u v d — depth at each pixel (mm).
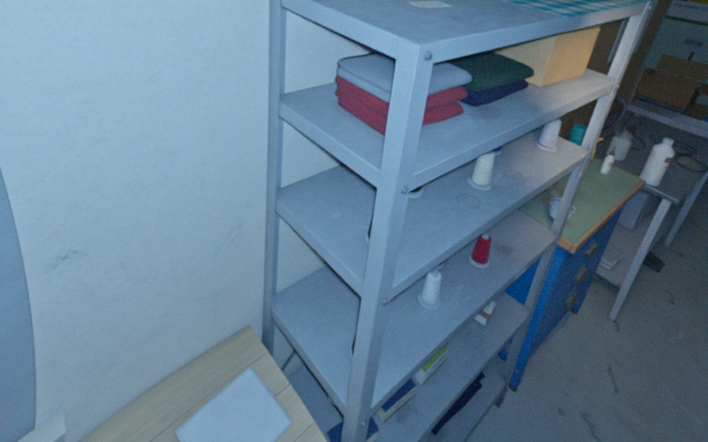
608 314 2578
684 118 2765
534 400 2082
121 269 907
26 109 695
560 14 947
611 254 2612
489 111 1043
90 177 793
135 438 1006
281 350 1409
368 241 965
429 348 1168
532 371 2199
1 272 773
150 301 987
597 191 2028
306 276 1325
